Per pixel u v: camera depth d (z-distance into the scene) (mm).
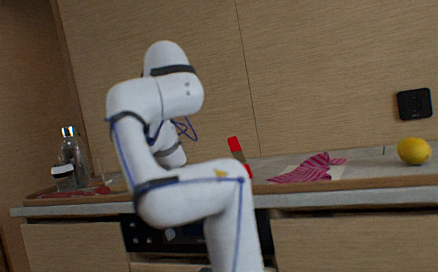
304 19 1182
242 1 1254
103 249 1108
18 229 2162
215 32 1312
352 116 1172
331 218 809
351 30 1131
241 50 1284
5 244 2099
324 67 1182
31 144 2300
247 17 1256
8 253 2101
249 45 1270
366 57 1127
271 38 1235
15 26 2294
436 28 1041
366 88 1142
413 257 753
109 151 1604
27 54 2346
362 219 781
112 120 600
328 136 1213
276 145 1291
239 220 514
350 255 804
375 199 751
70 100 2611
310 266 846
